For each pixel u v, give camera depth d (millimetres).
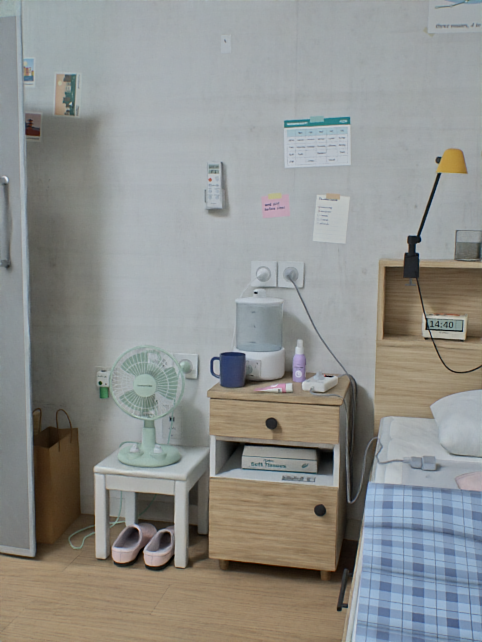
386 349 2305
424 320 2302
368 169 2400
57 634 1949
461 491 930
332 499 2177
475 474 1619
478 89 2301
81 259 2650
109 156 2584
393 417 2276
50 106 2609
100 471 2338
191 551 2449
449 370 2250
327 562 2202
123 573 2291
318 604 2115
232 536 2258
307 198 2453
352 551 2460
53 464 2490
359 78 2374
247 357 2348
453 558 828
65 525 2602
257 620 2027
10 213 2242
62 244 2659
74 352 2698
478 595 779
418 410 2306
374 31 2348
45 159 2636
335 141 2411
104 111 2569
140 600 2129
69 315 2685
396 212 2397
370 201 2411
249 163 2481
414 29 2321
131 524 2623
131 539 2508
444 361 2272
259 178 2480
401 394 2311
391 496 928
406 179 2378
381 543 852
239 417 2209
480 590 785
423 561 822
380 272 2282
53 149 2625
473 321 2363
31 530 2349
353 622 1114
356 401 2496
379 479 1731
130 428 2685
